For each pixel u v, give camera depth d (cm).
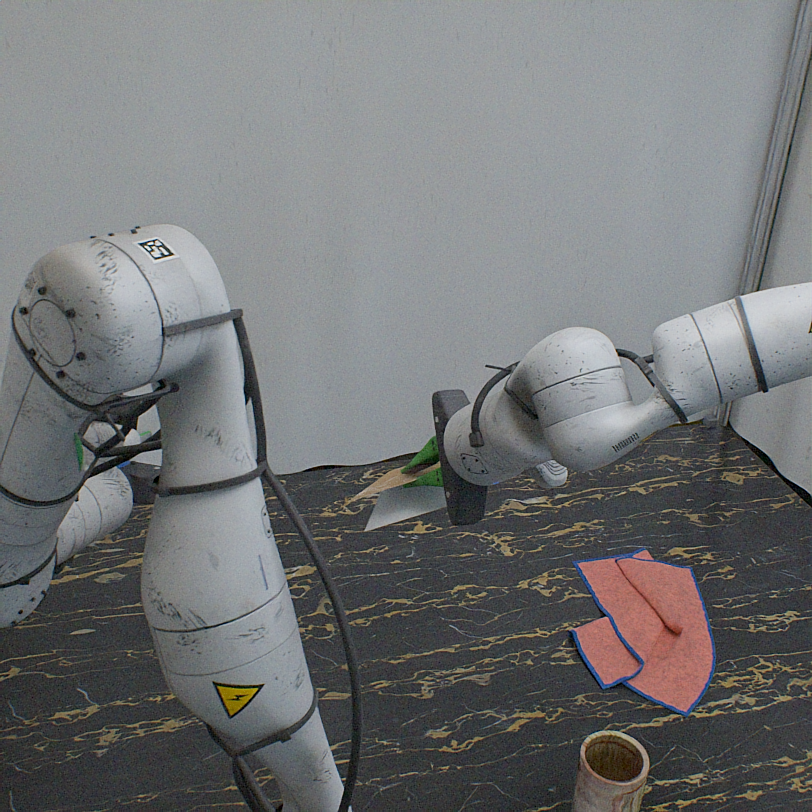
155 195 138.6
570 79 145.9
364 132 141.4
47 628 132.9
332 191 145.5
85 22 126.1
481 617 137.3
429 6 136.0
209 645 60.2
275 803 110.0
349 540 151.4
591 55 145.3
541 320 165.3
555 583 144.0
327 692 124.5
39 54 126.6
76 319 53.6
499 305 161.3
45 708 120.9
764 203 162.7
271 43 132.6
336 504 159.4
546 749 117.7
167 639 61.0
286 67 134.8
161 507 62.4
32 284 55.1
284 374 157.4
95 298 53.1
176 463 62.2
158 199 139.0
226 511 60.7
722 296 173.3
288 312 152.4
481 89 143.7
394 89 139.9
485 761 115.9
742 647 133.6
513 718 121.7
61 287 53.7
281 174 141.7
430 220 152.2
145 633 132.7
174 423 62.9
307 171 143.1
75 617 134.9
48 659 128.0
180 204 140.1
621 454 71.5
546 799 111.5
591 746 107.1
